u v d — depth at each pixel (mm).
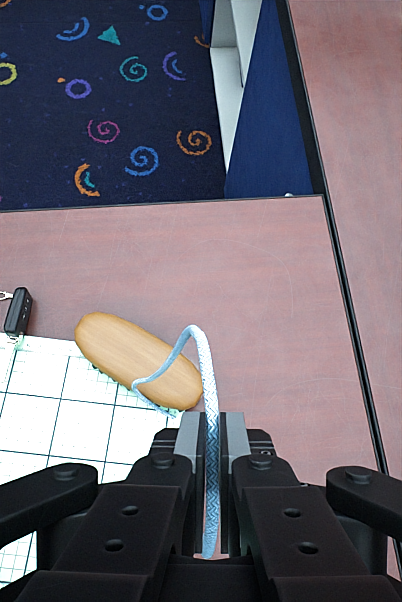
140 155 1612
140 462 102
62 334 483
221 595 63
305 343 501
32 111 1635
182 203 544
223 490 109
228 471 109
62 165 1575
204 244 529
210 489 138
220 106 1558
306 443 467
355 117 604
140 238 525
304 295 518
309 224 548
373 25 659
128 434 454
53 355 472
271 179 889
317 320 510
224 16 1529
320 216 552
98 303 497
